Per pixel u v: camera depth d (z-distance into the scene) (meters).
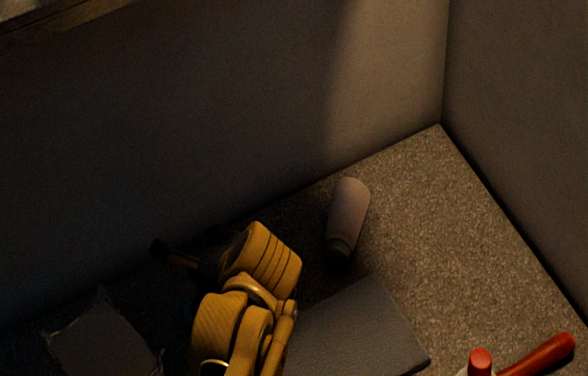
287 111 1.957
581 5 1.693
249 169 1.983
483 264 1.965
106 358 1.773
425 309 1.918
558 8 1.743
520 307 1.919
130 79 1.772
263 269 1.588
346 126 2.041
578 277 1.899
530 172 1.934
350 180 1.986
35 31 1.381
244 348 1.512
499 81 1.938
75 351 1.780
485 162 2.051
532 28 1.815
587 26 1.695
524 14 1.823
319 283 1.947
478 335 1.891
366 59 1.982
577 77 1.750
